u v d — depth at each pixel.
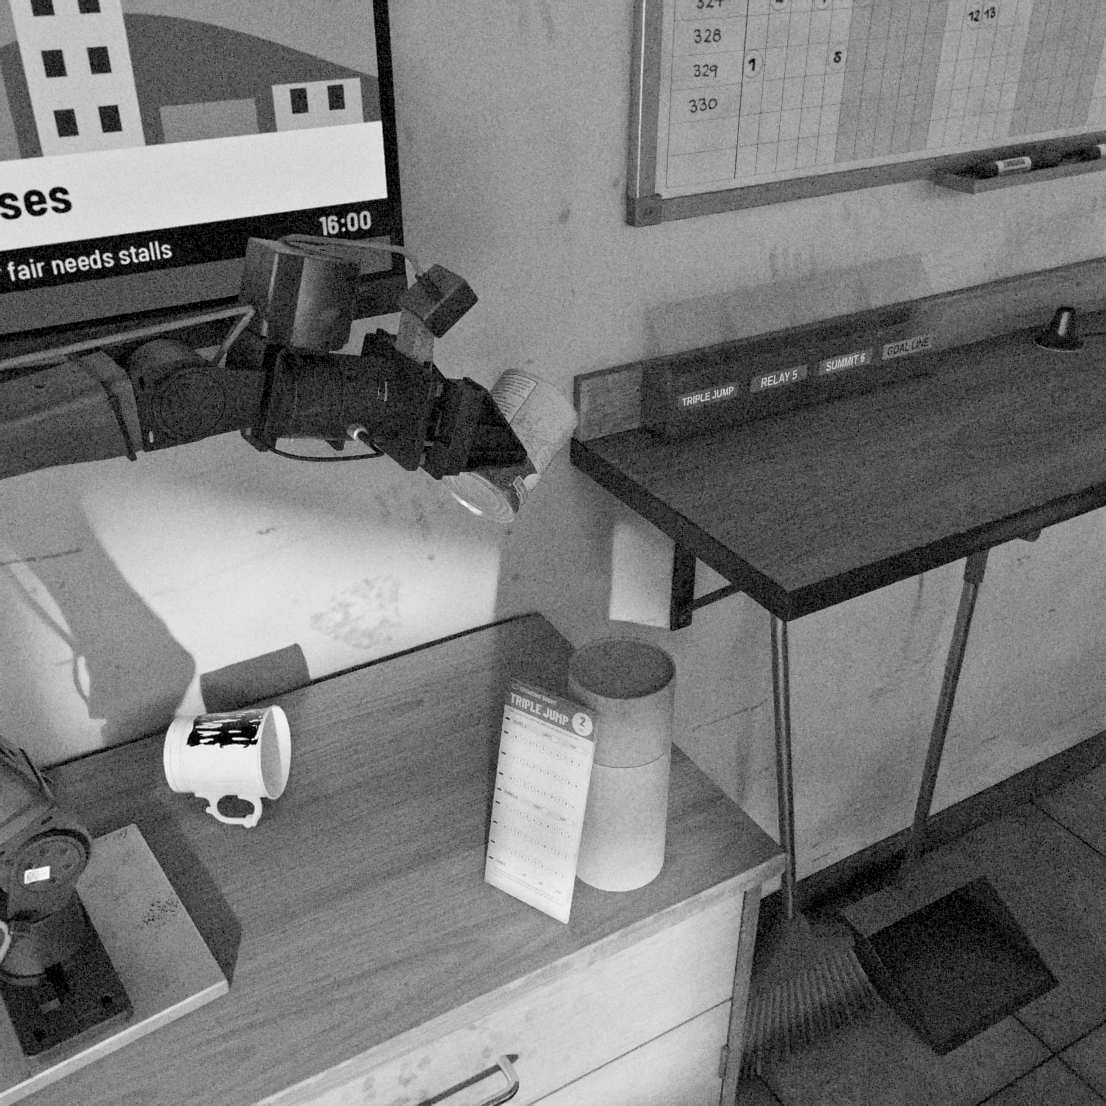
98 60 0.750
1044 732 2.116
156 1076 0.822
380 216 0.894
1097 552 1.926
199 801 1.061
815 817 1.850
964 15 1.249
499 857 0.960
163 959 0.891
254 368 0.774
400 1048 0.856
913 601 1.720
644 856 0.955
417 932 0.932
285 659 1.196
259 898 0.962
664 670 0.901
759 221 1.254
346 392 0.814
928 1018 1.776
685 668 1.524
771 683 1.634
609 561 1.368
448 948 0.918
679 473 1.181
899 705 1.828
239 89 0.801
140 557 1.064
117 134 0.775
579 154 1.108
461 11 0.989
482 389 0.837
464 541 1.245
